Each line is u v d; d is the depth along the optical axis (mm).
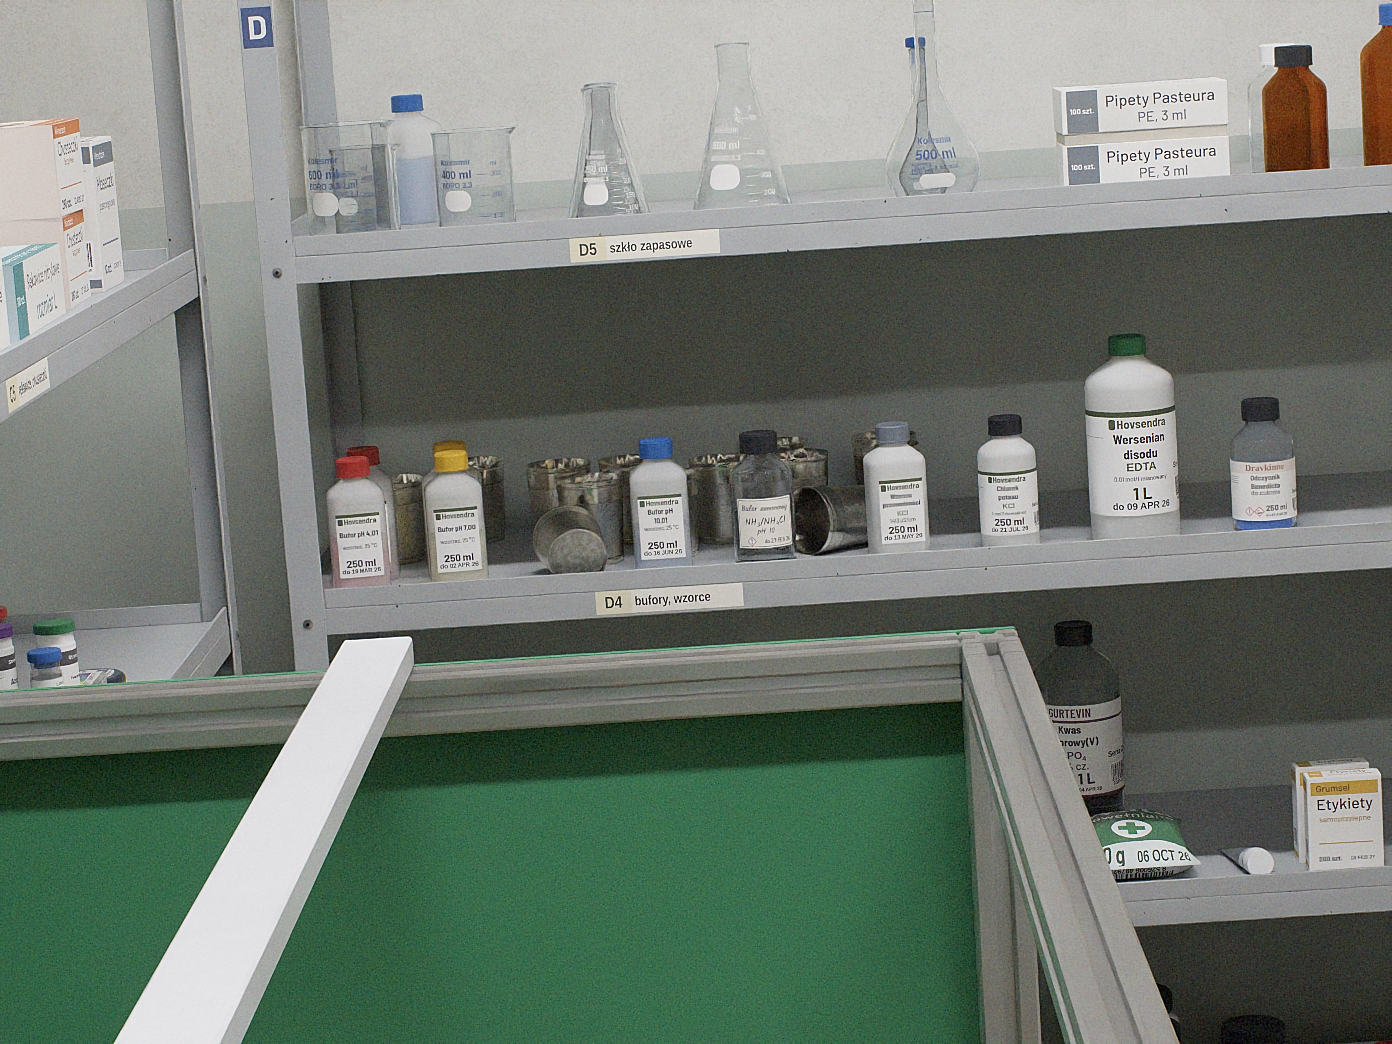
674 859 1781
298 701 1739
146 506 3944
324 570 3713
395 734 1741
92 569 3958
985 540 3552
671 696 1740
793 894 1783
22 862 1786
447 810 1778
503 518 3836
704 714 1737
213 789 1778
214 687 1747
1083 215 3419
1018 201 3417
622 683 1735
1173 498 3541
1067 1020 1184
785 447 3790
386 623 3498
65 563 3957
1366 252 3874
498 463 3814
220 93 3865
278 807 1418
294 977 1795
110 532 3950
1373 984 4016
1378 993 4018
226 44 3855
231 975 1183
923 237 3425
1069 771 1453
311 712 1596
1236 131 3854
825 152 3865
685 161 3869
